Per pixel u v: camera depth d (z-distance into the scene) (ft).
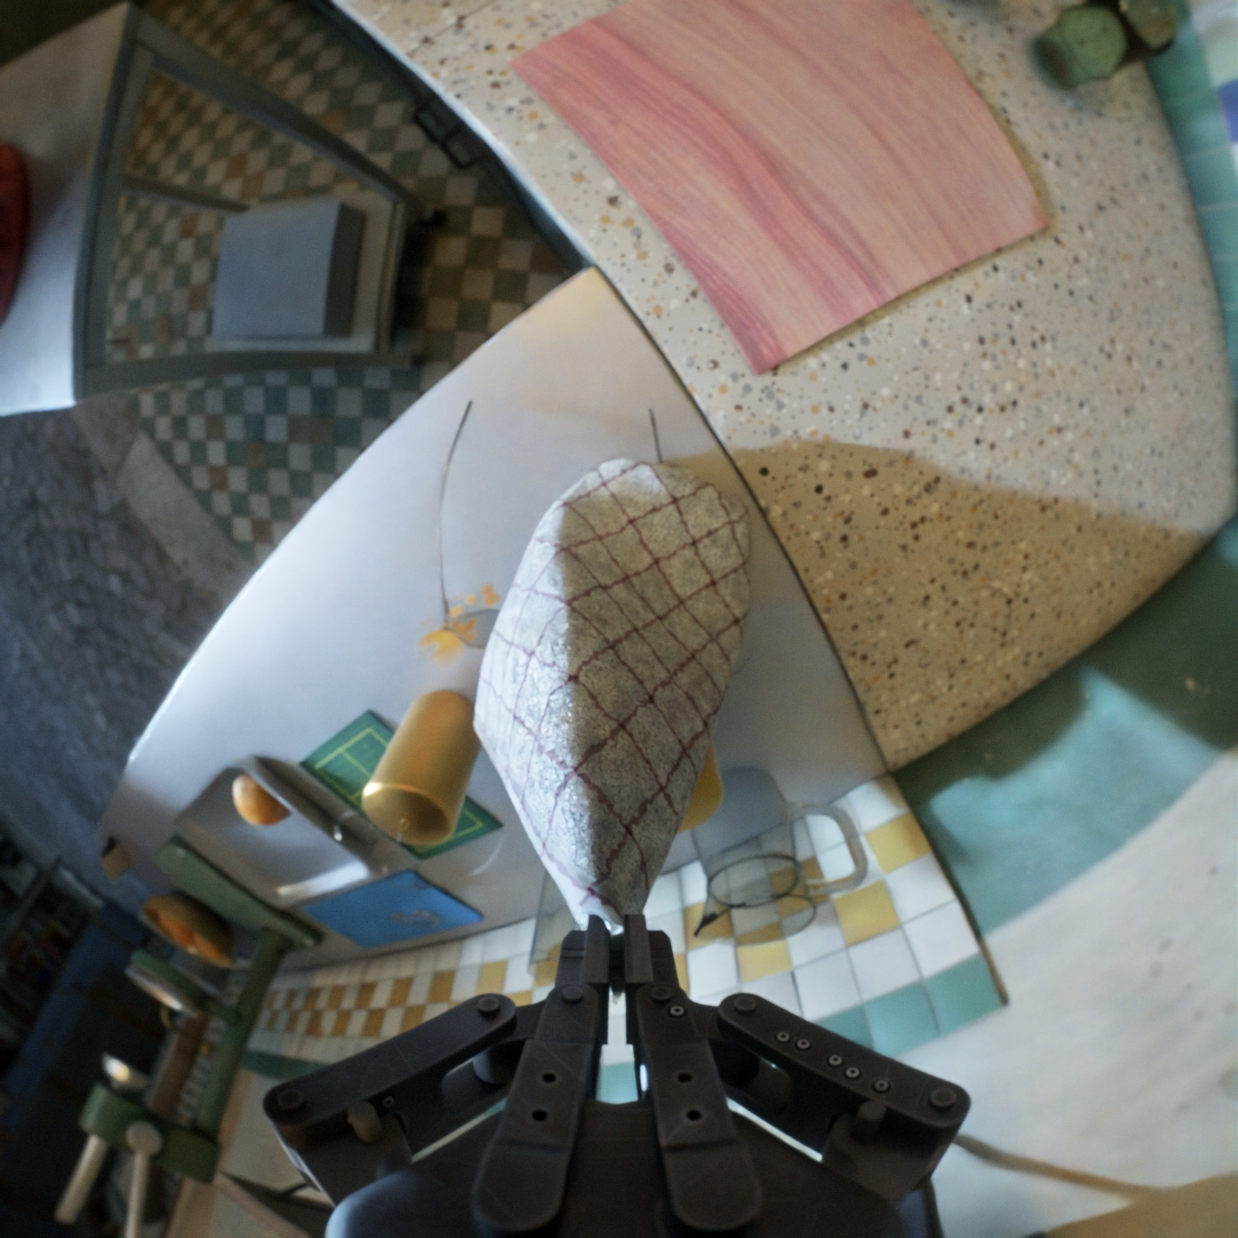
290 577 1.109
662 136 0.632
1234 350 0.569
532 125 0.628
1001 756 1.185
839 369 0.859
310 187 2.466
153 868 2.042
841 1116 0.187
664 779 0.588
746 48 0.503
